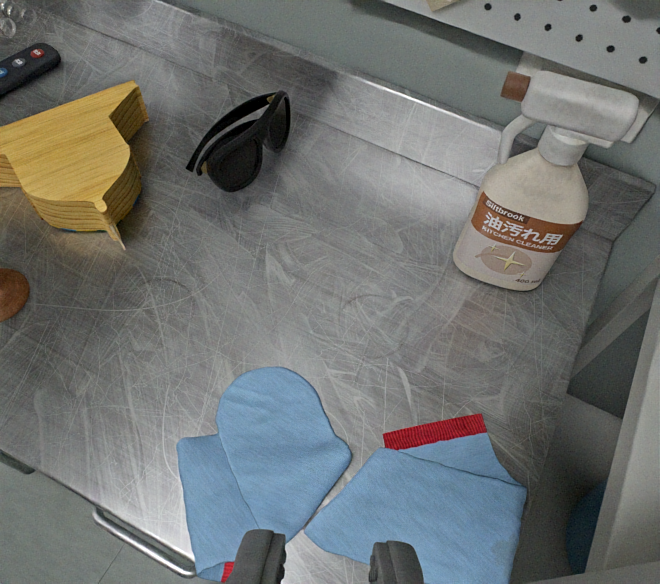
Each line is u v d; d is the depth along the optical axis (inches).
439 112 22.02
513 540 16.58
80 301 20.27
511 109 21.52
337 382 19.27
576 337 20.71
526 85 15.08
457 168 23.86
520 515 17.02
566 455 32.41
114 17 26.44
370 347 20.02
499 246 19.60
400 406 18.97
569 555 29.23
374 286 21.32
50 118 22.05
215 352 19.57
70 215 20.85
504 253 19.80
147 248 21.59
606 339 28.70
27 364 18.95
